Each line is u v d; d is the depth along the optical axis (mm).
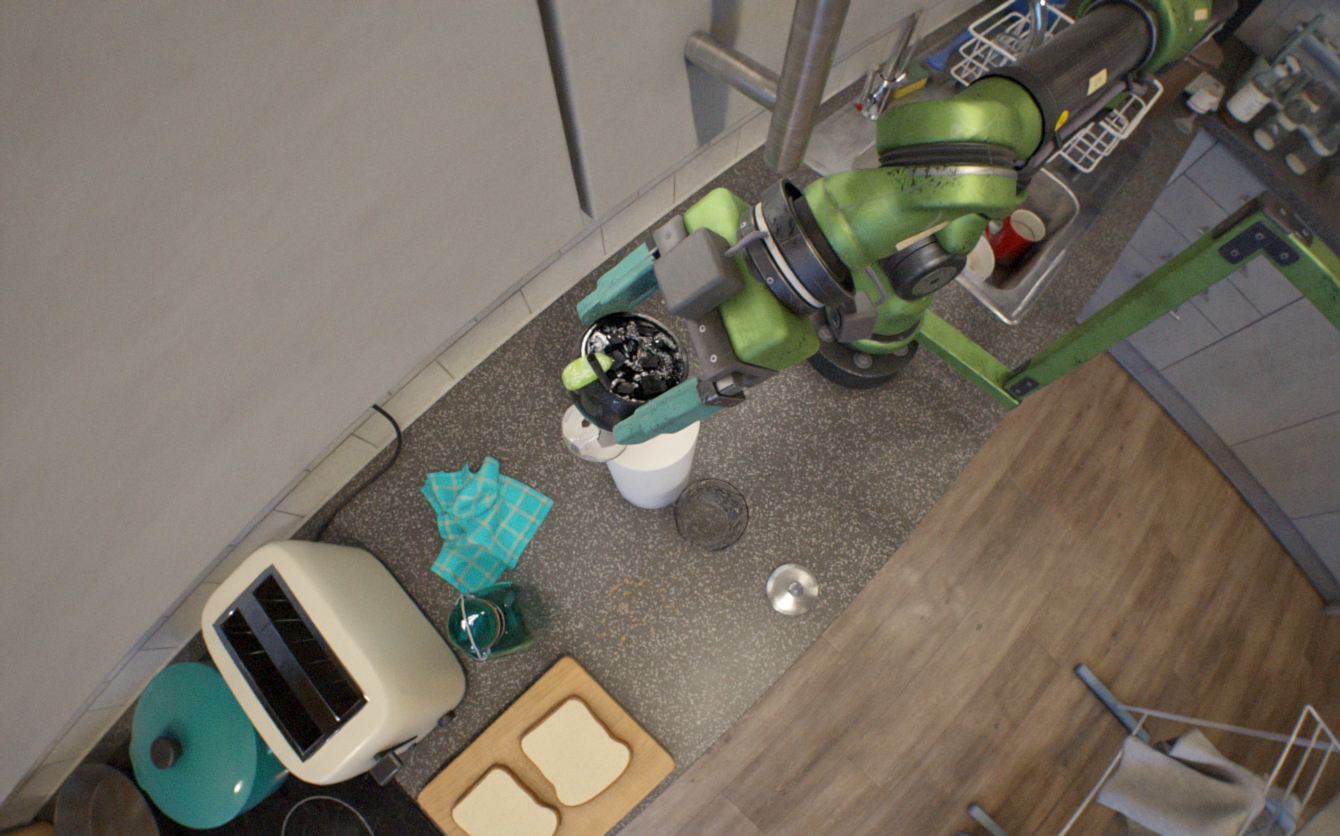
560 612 659
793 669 1482
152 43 52
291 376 120
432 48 85
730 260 243
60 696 119
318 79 74
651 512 690
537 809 566
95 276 67
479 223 131
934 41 931
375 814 588
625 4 106
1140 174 844
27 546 85
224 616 475
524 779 587
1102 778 1216
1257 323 1152
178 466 109
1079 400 1678
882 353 653
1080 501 1586
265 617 475
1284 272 284
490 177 122
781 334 239
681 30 124
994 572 1536
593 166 146
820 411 721
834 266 236
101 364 78
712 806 1387
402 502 698
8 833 502
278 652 466
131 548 112
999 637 1485
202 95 62
